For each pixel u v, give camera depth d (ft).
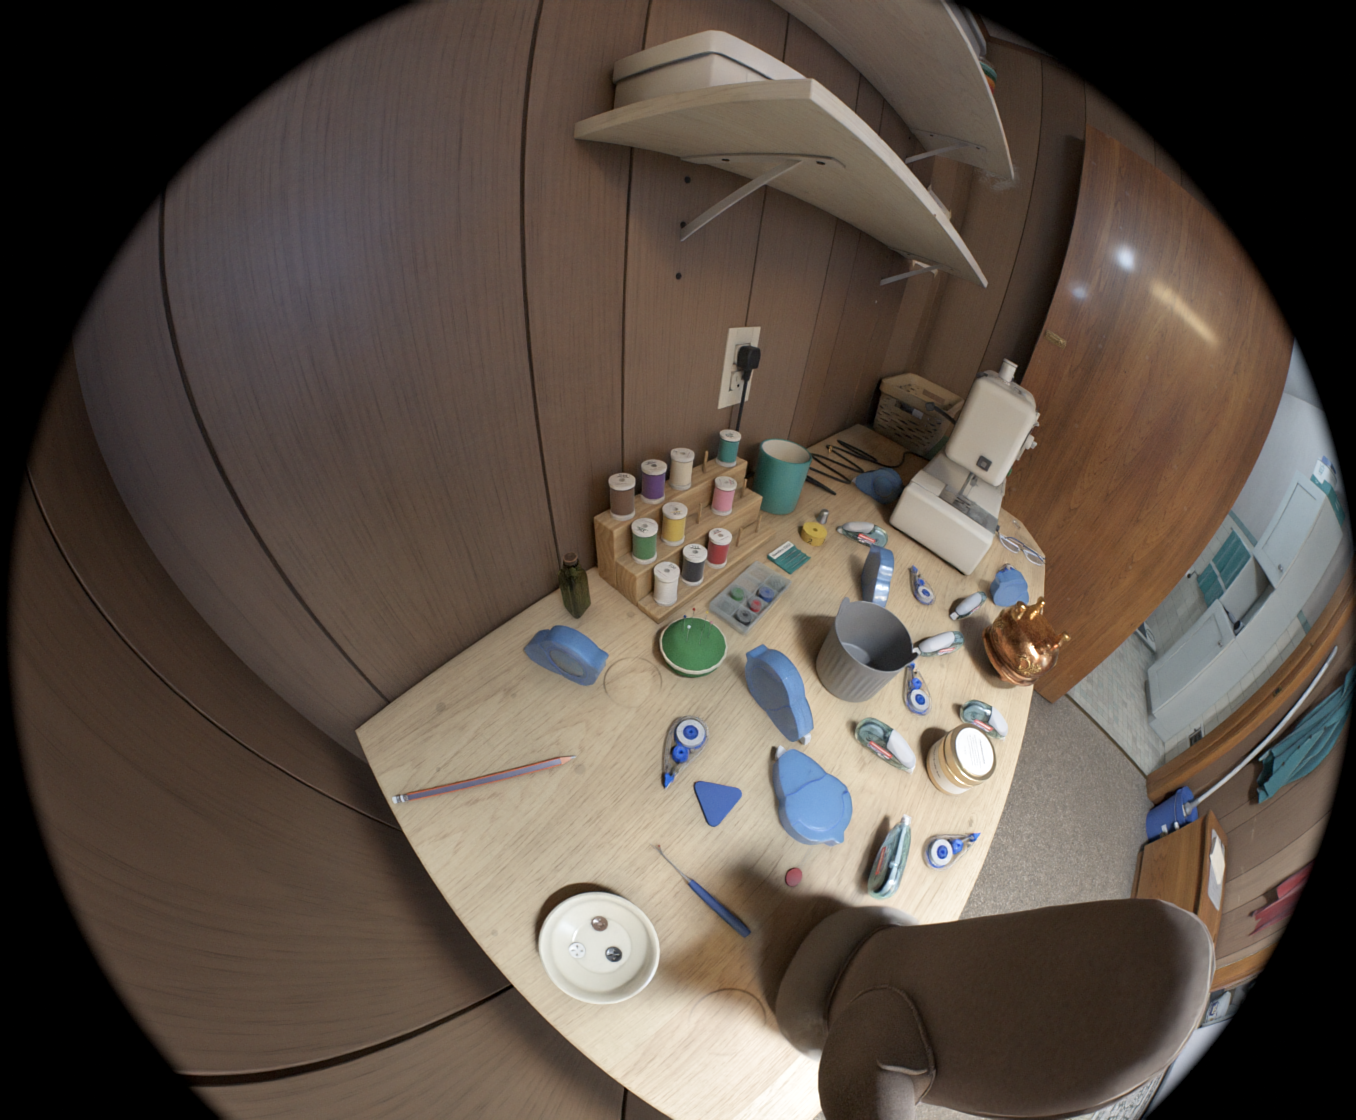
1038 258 1.791
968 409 1.434
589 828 1.026
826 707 1.328
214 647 0.529
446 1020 0.476
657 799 1.098
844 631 1.449
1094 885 2.517
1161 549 2.197
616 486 1.278
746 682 1.370
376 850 0.830
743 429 1.893
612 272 0.872
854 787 1.150
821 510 1.960
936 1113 1.222
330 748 0.975
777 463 1.765
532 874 0.923
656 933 0.859
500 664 1.329
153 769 0.195
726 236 1.006
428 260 0.528
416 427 0.788
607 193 0.663
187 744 0.308
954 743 1.091
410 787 1.015
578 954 0.786
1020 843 3.042
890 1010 0.390
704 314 1.218
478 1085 0.340
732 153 0.591
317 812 0.661
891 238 1.340
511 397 0.942
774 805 1.107
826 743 1.243
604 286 0.892
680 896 0.928
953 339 3.109
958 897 0.902
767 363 1.676
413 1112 0.176
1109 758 3.633
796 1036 0.549
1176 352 1.055
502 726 1.188
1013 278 2.158
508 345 0.830
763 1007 0.732
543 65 0.237
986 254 2.184
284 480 0.579
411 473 0.852
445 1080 0.296
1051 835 3.048
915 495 1.829
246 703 0.590
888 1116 0.177
